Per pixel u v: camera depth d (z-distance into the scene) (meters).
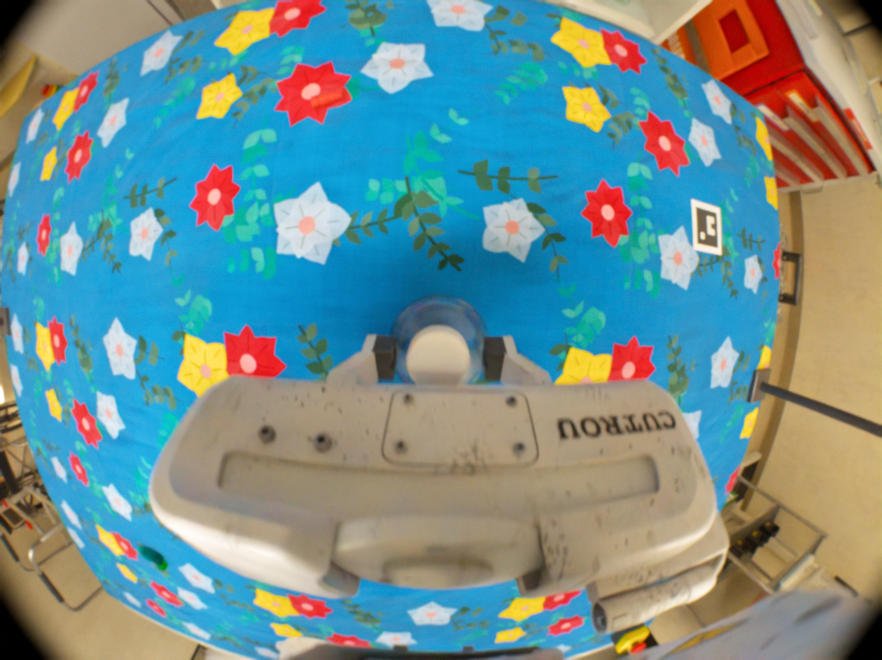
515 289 0.308
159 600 0.331
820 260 1.020
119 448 0.284
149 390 0.281
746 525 0.843
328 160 0.272
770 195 0.331
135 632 0.487
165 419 0.288
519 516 0.072
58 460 0.268
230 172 0.261
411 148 0.279
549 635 0.418
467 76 0.271
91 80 0.189
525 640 0.412
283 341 0.293
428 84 0.269
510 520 0.063
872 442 0.544
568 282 0.313
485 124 0.281
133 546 0.307
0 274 0.197
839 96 0.166
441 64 0.266
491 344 0.154
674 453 0.083
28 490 0.405
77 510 0.284
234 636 0.357
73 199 0.225
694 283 0.331
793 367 1.253
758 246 0.339
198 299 0.276
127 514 0.298
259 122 0.256
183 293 0.273
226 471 0.078
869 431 0.138
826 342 0.994
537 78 0.277
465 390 0.113
